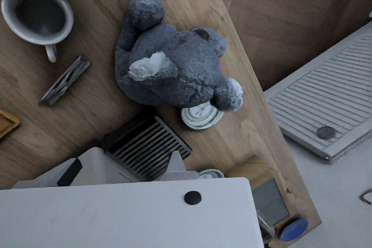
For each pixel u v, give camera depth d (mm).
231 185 94
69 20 290
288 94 1500
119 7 386
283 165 728
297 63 1756
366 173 1068
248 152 649
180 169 128
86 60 405
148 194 96
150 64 256
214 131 574
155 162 488
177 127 532
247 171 630
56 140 450
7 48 360
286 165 733
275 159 702
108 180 371
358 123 1151
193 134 556
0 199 106
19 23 290
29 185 128
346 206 1009
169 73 269
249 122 600
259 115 601
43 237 84
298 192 827
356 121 1164
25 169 455
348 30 1781
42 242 83
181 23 432
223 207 85
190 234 77
